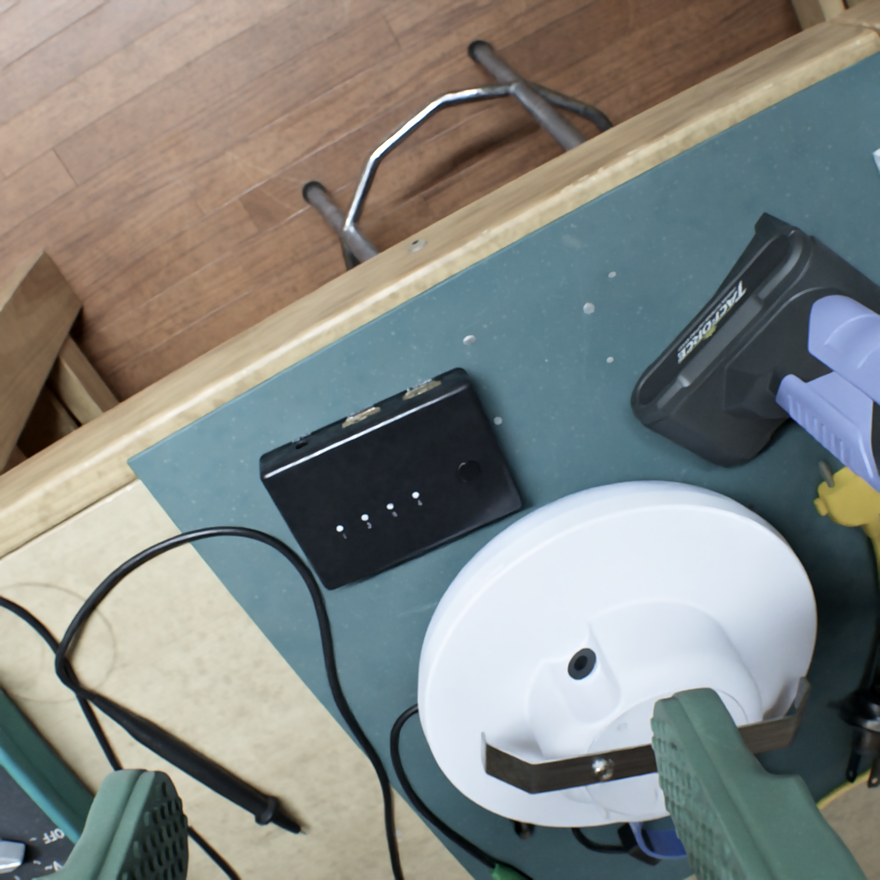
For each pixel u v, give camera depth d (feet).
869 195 1.160
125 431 1.155
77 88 3.615
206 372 1.182
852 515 1.330
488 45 3.735
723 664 1.127
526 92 3.080
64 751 1.335
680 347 1.161
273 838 1.475
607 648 1.153
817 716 1.557
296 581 1.262
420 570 1.287
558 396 1.209
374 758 1.405
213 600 1.264
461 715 1.245
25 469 1.236
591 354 1.192
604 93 3.981
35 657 1.257
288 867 1.511
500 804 1.333
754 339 1.085
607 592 1.194
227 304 4.111
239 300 4.113
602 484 1.277
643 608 1.195
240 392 1.145
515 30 3.809
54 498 1.162
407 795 1.455
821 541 1.388
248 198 3.931
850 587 1.440
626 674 1.110
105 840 0.492
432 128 3.933
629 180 1.106
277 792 1.432
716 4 3.880
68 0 3.461
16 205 3.769
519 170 4.071
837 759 1.620
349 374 1.150
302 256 4.077
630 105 4.021
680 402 1.145
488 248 1.120
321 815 1.469
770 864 0.403
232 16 3.604
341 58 3.748
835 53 1.082
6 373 2.977
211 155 3.828
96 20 3.515
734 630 1.261
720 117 1.095
